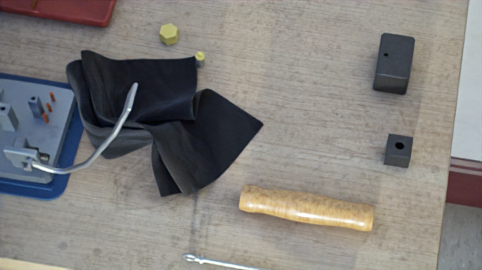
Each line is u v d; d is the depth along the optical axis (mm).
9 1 1338
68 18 1316
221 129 1258
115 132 1066
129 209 1214
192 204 1217
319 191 1225
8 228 1204
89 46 1312
